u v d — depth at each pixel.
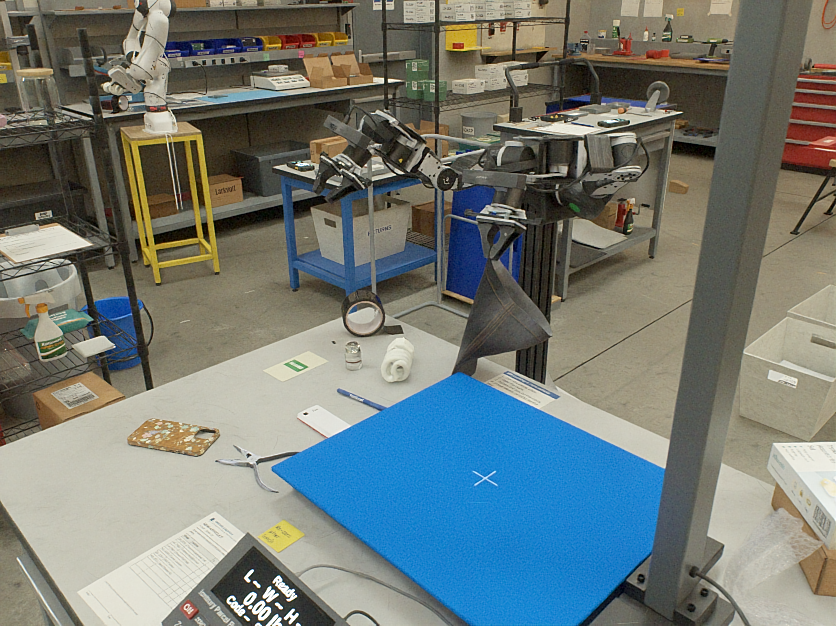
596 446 1.156
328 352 1.585
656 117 4.058
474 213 1.403
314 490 1.060
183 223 4.724
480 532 0.976
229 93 5.053
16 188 4.379
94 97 2.041
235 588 0.871
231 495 1.141
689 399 0.751
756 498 1.124
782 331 3.063
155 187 5.263
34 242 2.218
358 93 5.412
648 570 0.907
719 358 0.713
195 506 1.117
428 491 1.056
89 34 4.649
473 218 3.717
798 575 0.977
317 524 1.077
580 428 1.305
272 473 1.191
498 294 1.352
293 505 1.117
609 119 4.010
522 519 0.999
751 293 0.718
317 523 1.079
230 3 5.060
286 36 5.612
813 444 1.067
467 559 0.930
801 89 6.352
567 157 1.358
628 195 4.603
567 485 1.066
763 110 0.614
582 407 1.370
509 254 3.528
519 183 1.275
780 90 0.620
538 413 1.246
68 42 4.571
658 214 4.447
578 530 0.978
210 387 1.450
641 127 3.929
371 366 1.525
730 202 0.658
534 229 1.771
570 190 1.587
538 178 1.394
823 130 6.352
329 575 0.984
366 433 1.194
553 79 8.180
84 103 4.665
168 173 5.301
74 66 4.463
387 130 1.563
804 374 2.638
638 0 7.828
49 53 4.493
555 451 1.144
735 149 0.640
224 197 5.033
